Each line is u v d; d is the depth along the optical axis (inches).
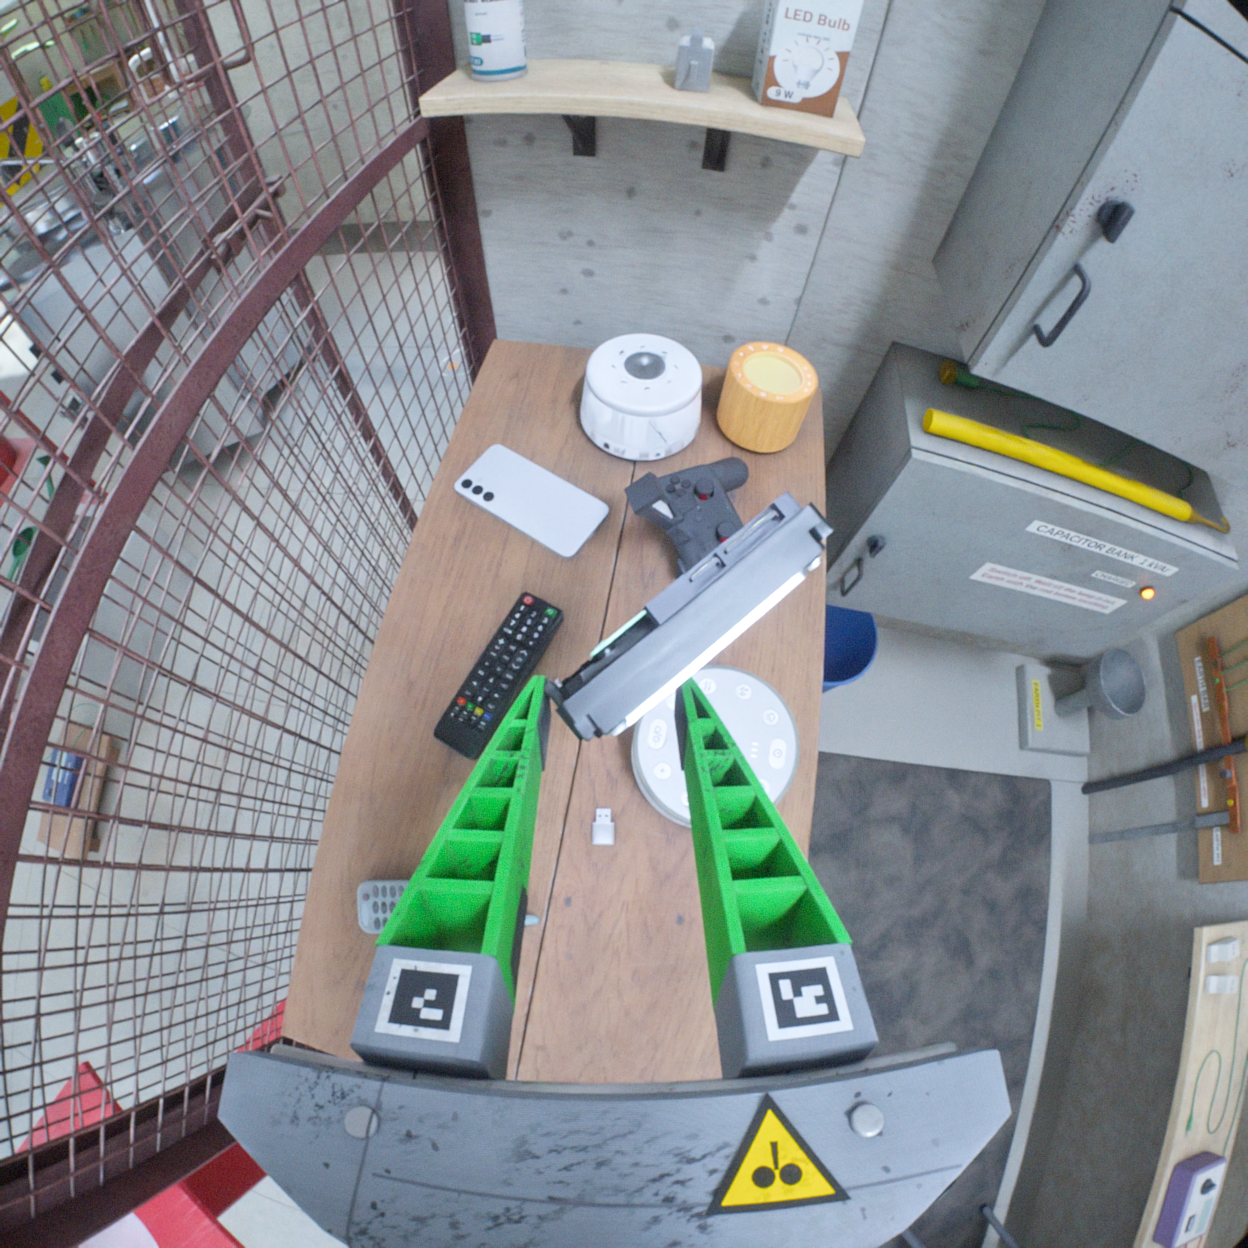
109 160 25.75
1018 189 13.20
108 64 113.75
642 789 18.64
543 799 19.46
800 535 6.58
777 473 24.95
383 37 45.85
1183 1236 12.79
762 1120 2.64
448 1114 2.69
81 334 35.56
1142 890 37.26
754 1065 3.27
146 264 33.97
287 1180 2.16
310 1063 2.90
